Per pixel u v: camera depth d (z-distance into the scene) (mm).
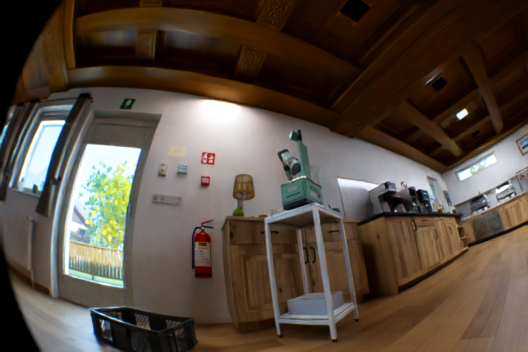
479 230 4054
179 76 1716
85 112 1059
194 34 1512
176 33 1398
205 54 1824
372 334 862
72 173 948
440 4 1145
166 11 983
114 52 1125
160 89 1767
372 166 3417
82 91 1017
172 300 1190
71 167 931
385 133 3497
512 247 1599
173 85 1796
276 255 1467
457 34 1411
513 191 3317
